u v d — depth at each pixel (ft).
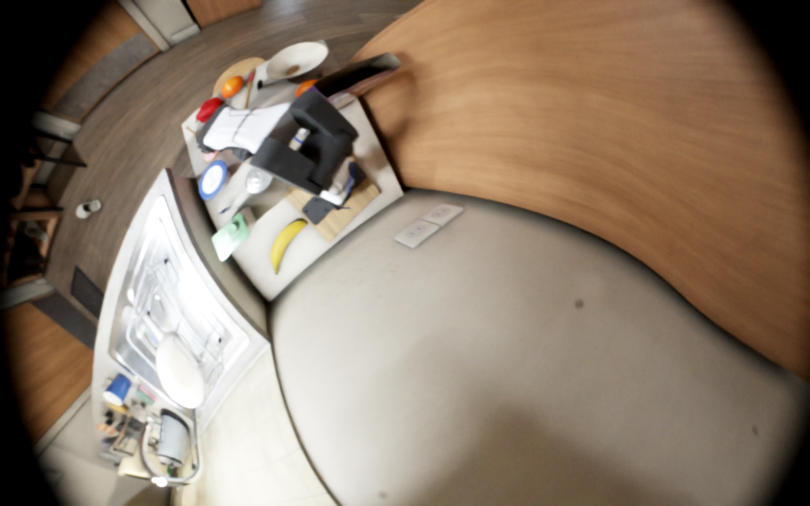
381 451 0.724
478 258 1.338
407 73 1.055
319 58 0.789
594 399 0.521
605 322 0.716
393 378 0.985
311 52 0.675
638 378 0.401
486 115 1.026
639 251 0.663
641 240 0.612
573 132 0.643
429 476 0.583
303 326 1.501
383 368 1.043
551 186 1.068
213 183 0.814
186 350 0.690
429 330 1.111
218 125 0.293
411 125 1.604
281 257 1.733
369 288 1.515
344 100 1.086
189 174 1.386
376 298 1.418
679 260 0.289
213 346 1.066
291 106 0.378
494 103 0.897
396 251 1.708
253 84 0.604
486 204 1.746
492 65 0.610
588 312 0.803
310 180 0.657
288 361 1.297
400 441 0.744
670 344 0.302
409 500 0.496
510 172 1.266
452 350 0.987
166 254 0.485
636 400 0.334
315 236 1.945
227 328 1.150
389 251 1.744
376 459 0.695
